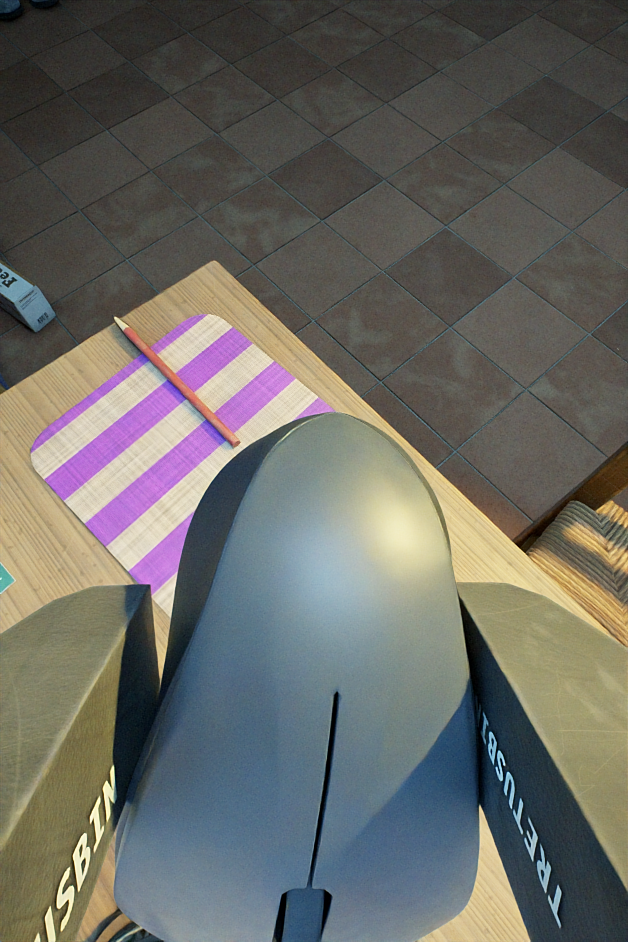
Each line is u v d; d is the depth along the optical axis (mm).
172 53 1822
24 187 1571
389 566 72
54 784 57
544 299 1390
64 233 1497
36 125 1681
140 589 92
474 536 358
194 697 70
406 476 82
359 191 1551
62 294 1409
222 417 394
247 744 68
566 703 65
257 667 68
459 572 348
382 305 1386
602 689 68
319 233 1488
